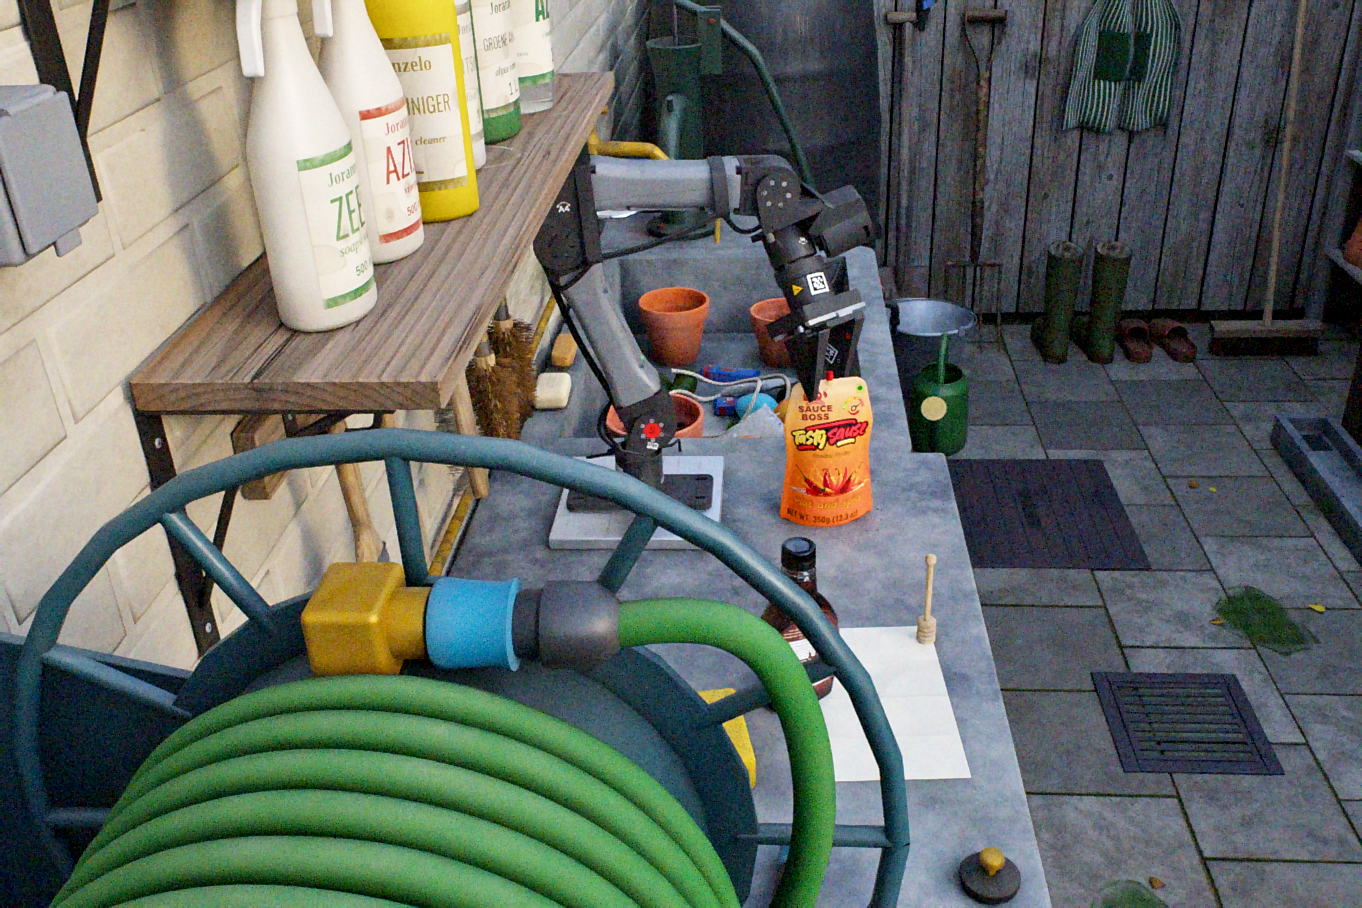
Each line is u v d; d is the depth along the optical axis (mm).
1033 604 2883
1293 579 2930
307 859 370
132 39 795
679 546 1530
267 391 775
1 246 592
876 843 537
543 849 395
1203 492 3294
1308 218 4441
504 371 1438
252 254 976
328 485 1140
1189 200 4079
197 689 524
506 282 948
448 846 386
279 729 426
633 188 1401
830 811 490
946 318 3890
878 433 1825
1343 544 3051
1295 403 3719
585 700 487
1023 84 3940
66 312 727
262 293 906
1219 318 4285
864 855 1091
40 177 601
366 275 847
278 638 508
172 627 848
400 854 374
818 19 2692
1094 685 2622
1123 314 4339
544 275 2180
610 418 1992
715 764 523
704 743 518
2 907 635
